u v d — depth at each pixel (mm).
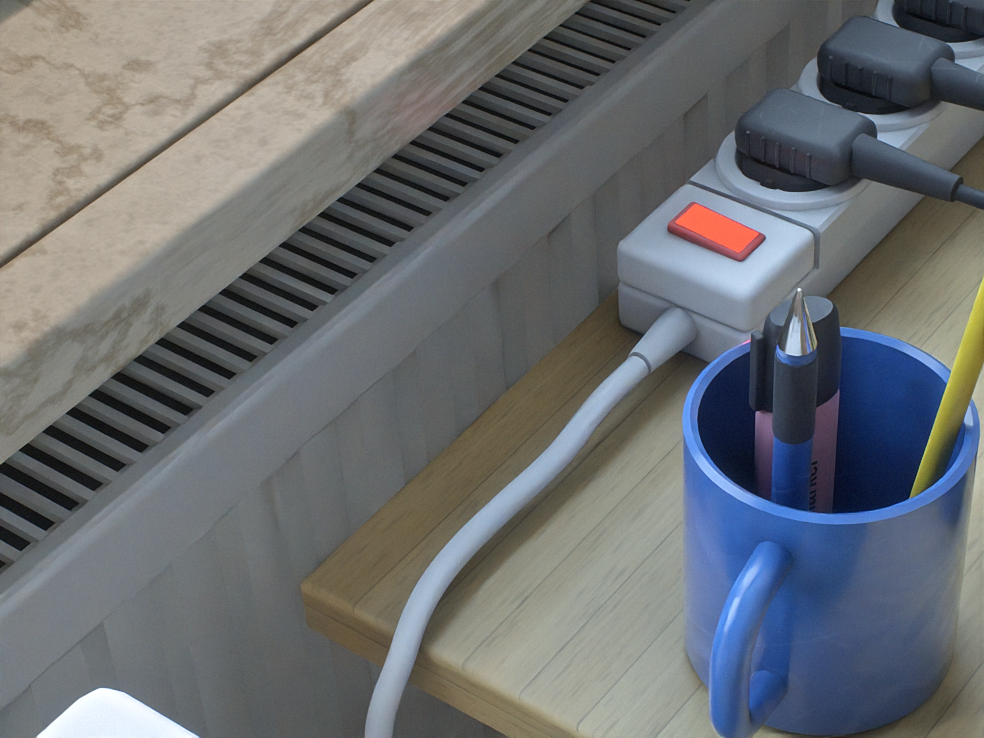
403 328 834
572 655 674
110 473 745
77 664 761
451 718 987
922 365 633
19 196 643
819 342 611
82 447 785
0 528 756
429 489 731
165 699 813
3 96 683
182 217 632
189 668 805
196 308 644
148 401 771
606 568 700
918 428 648
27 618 716
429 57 693
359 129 676
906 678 634
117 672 767
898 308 786
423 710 979
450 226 838
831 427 636
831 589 602
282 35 700
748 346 640
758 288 742
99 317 610
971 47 835
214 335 801
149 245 623
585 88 904
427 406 869
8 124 671
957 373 597
